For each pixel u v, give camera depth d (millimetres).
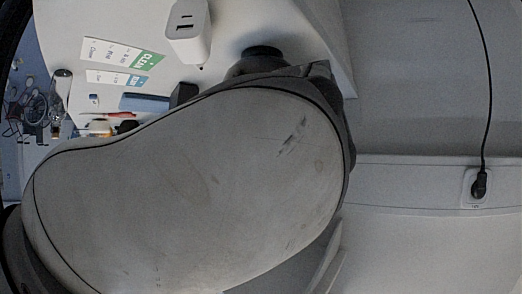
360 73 397
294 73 97
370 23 359
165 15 115
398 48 326
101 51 135
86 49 118
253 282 324
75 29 81
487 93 180
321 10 218
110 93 285
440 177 247
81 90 226
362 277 389
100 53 138
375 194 336
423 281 274
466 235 218
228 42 178
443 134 279
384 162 325
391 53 340
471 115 224
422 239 301
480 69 182
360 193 357
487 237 166
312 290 282
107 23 97
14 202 1002
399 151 351
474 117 218
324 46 182
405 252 325
